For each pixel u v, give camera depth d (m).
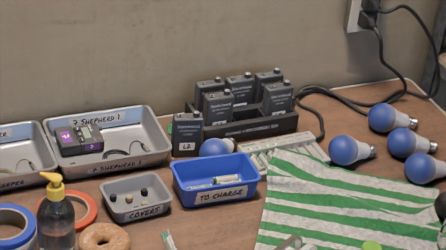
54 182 1.517
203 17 1.866
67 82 1.837
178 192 1.728
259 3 1.896
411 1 2.039
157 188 1.735
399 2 2.028
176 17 1.843
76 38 1.788
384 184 1.809
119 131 1.900
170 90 1.940
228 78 1.902
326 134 1.942
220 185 1.701
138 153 1.843
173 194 1.750
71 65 1.818
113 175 1.786
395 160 1.883
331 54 2.043
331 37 2.015
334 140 1.833
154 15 1.822
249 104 1.934
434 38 2.098
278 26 1.947
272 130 1.912
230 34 1.914
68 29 1.771
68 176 1.752
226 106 1.856
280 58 1.997
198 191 1.694
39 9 1.725
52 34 1.764
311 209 1.733
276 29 1.949
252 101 1.945
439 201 1.699
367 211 1.701
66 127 1.853
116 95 1.898
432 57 2.117
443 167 1.819
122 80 1.882
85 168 1.750
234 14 1.889
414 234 1.675
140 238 1.644
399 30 2.074
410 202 1.769
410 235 1.677
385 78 2.142
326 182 1.803
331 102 2.044
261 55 1.974
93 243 1.596
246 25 1.915
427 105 2.058
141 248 1.624
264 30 1.939
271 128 1.908
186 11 1.843
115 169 1.781
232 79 1.897
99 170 1.767
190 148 1.834
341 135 1.837
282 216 1.712
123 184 1.725
